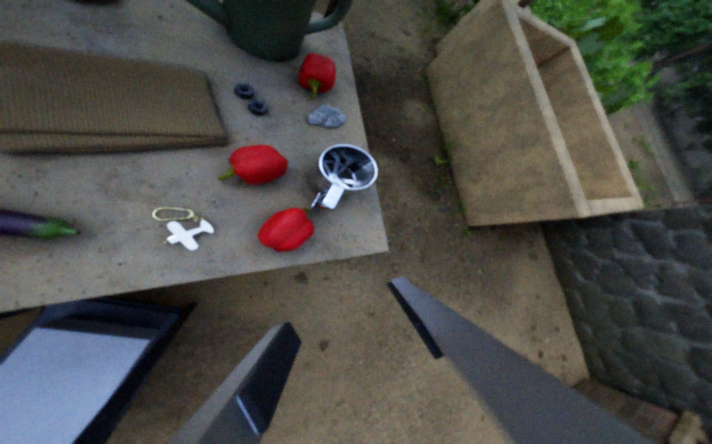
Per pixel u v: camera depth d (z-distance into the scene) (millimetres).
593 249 1889
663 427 1445
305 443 997
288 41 432
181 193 347
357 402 1128
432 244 1580
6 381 560
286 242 337
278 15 374
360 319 1232
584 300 1967
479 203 1661
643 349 1694
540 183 1321
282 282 1111
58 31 330
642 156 4338
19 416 556
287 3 358
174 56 391
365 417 1127
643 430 1453
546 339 1859
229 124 402
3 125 268
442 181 1776
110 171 317
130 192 321
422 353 1343
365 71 1707
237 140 401
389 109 1720
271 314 1058
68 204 292
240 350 976
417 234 1545
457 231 1713
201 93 376
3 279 256
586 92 1756
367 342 1220
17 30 311
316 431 1025
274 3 355
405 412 1217
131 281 301
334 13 460
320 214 405
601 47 2183
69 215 290
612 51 3238
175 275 322
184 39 405
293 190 424
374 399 1166
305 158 450
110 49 353
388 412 1180
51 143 286
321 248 421
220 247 352
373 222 483
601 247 1846
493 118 1526
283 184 418
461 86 1714
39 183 285
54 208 286
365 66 1721
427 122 1872
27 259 266
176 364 882
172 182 345
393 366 1248
